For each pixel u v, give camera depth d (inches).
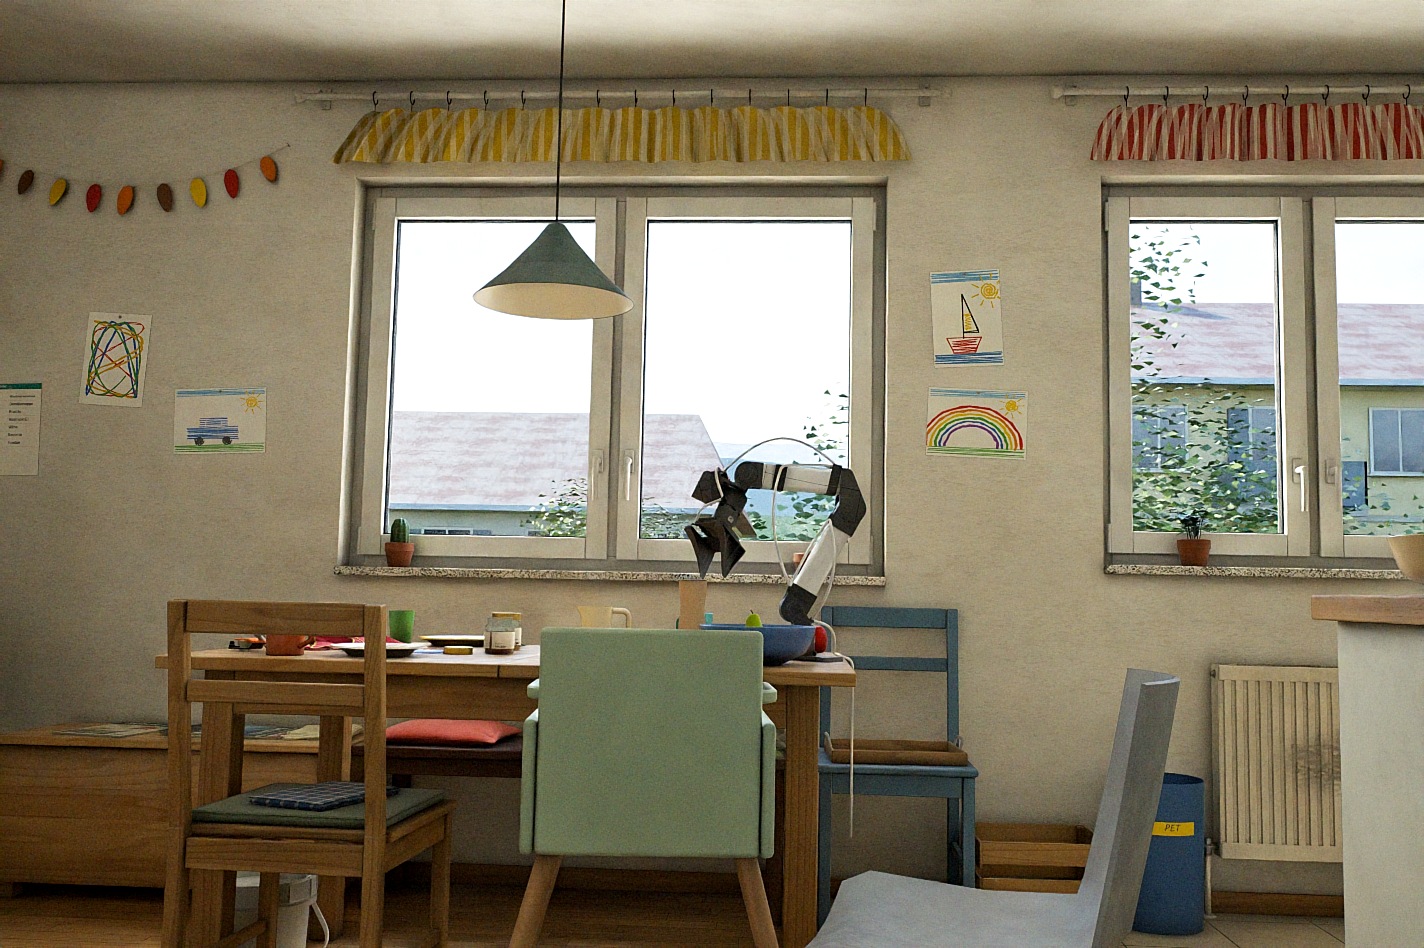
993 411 149.53
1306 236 152.90
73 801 137.68
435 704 99.27
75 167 160.48
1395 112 146.45
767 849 69.32
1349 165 149.43
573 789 69.23
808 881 96.05
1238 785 139.97
